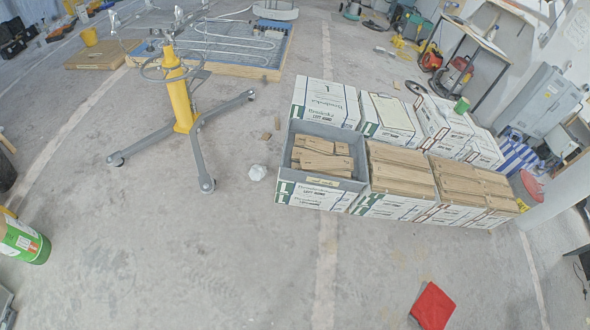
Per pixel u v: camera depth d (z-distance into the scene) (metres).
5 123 1.172
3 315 0.462
